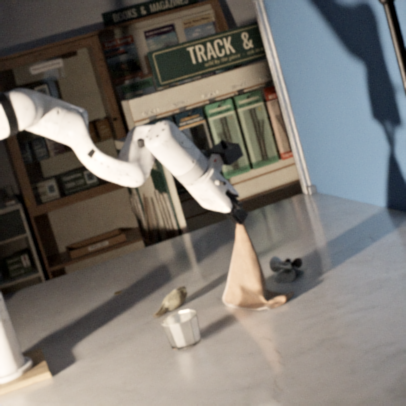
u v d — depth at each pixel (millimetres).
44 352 1879
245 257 1804
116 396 1515
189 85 3364
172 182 2983
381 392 1245
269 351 1537
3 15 4984
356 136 2374
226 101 3342
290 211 2611
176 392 1463
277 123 3418
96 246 4916
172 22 5275
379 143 2252
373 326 1514
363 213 2338
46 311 2221
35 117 1623
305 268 1985
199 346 1662
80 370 1701
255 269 1795
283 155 3433
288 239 2289
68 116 1676
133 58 5177
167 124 1649
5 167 5030
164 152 1646
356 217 2317
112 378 1611
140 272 2371
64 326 2042
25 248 5064
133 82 5118
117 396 1514
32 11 5040
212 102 3397
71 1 5116
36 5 5046
